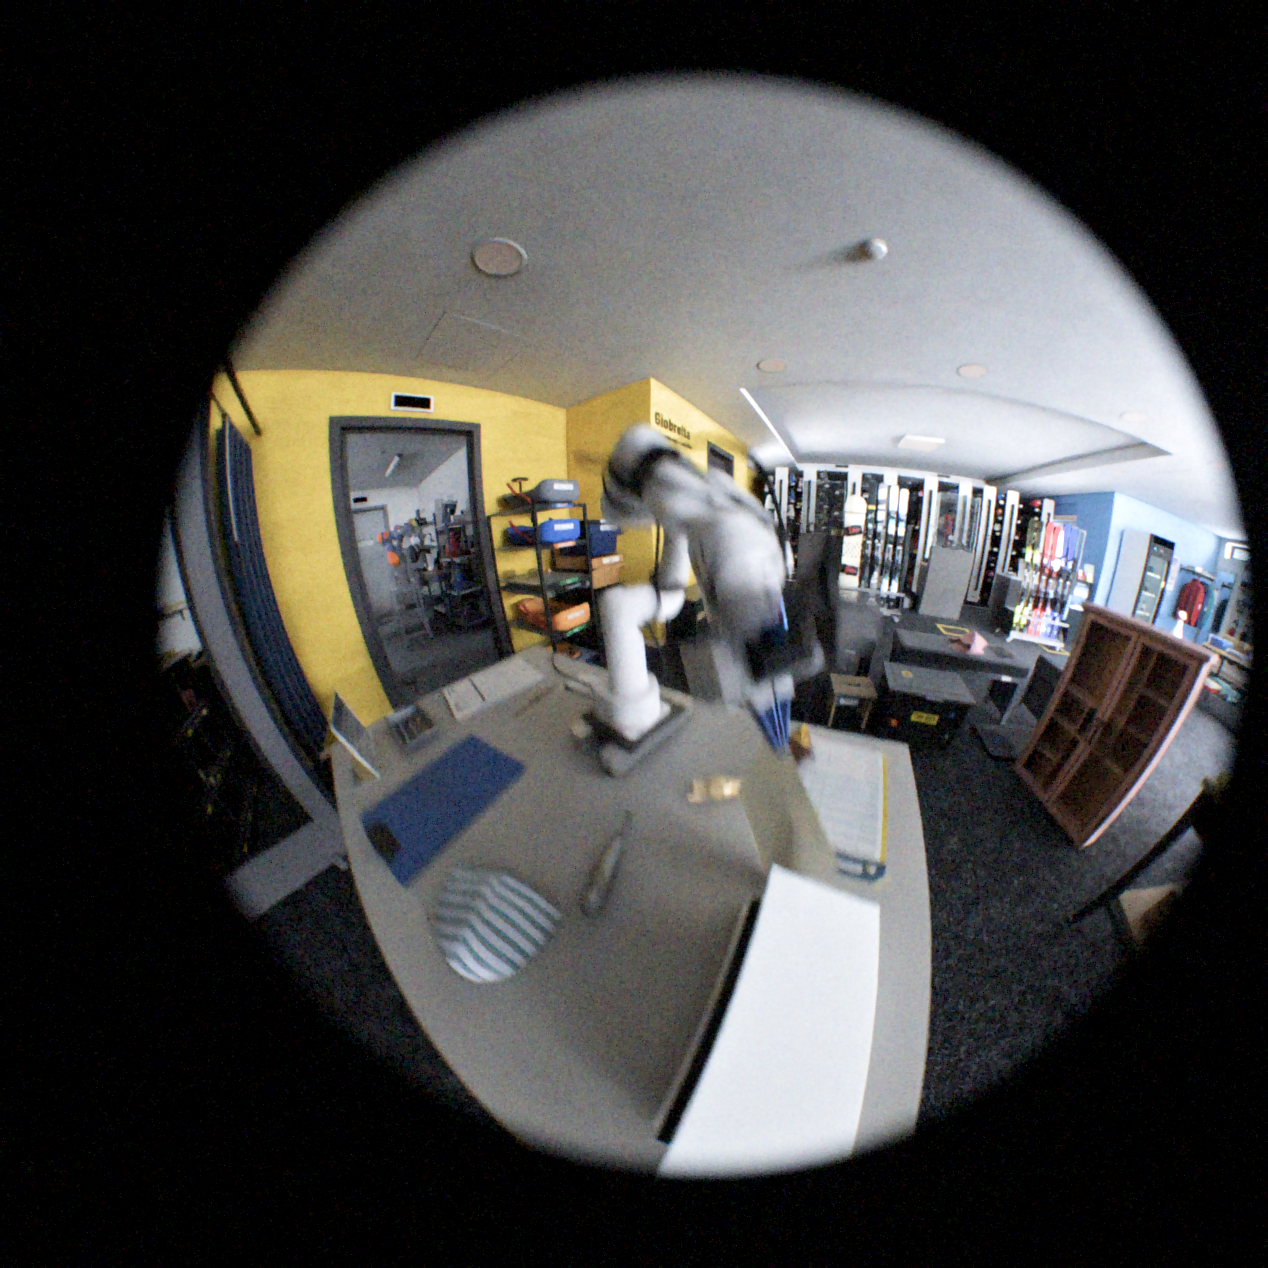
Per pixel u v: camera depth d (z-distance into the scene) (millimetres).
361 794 313
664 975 196
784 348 1466
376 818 283
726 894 297
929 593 3635
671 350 1542
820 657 280
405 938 145
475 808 374
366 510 3144
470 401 1535
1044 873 502
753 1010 108
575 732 558
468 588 3118
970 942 426
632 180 329
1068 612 2549
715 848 365
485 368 1317
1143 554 1344
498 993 136
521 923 216
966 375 1197
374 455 1956
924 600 3712
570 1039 112
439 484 3344
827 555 4146
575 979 177
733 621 252
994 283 437
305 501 732
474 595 3475
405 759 433
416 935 156
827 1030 93
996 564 3977
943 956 424
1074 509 2569
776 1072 65
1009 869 596
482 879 248
